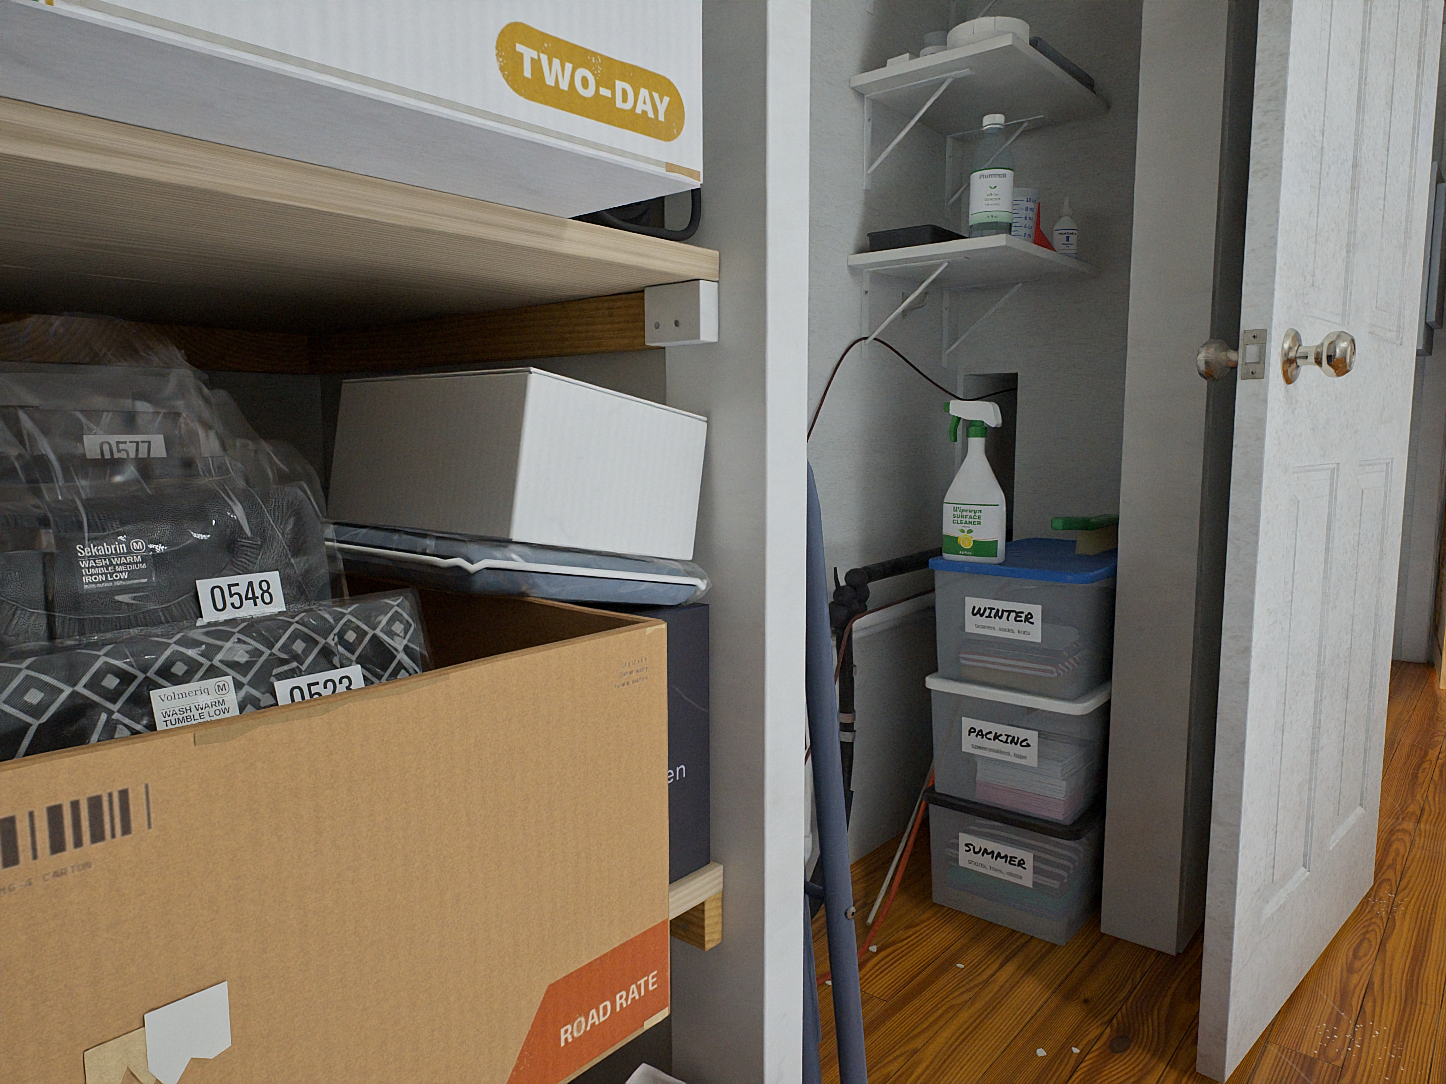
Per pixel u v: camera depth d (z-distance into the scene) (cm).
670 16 43.2
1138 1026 136.0
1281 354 113.3
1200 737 154.2
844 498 175.7
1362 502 146.5
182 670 37.5
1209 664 155.2
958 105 176.5
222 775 31.3
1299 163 112.5
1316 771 140.6
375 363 88.3
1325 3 115.9
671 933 68.1
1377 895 174.0
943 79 162.5
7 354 76.9
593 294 68.0
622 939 46.3
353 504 62.8
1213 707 159.4
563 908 43.1
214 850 31.3
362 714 34.8
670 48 43.3
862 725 186.4
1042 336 193.3
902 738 199.1
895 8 176.7
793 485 63.6
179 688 37.2
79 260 54.1
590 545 56.7
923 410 195.7
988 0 194.1
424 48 34.5
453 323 80.1
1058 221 180.7
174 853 30.3
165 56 29.6
